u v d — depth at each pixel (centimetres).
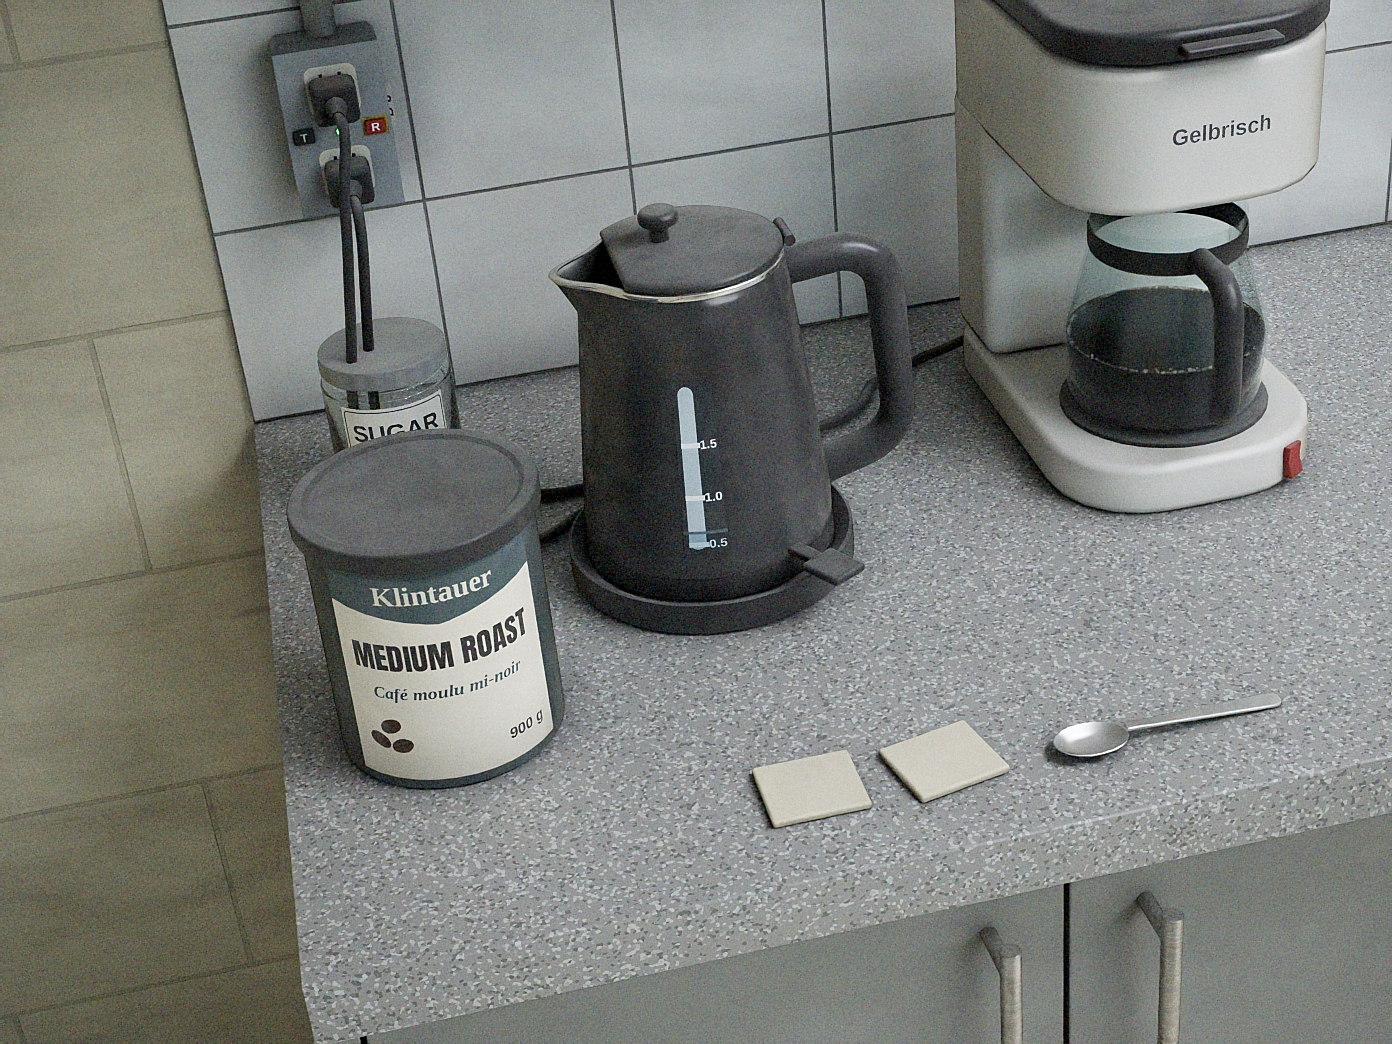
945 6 154.4
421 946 108.6
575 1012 116.7
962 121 145.2
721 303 122.5
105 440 157.4
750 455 126.6
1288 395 142.0
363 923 110.5
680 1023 118.8
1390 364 151.9
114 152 147.0
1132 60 122.7
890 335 131.4
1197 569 131.8
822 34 153.4
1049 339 149.8
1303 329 157.5
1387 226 171.3
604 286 123.8
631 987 116.7
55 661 165.5
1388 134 167.5
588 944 109.3
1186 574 131.4
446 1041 115.8
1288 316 159.5
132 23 143.0
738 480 127.0
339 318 156.2
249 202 150.4
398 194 147.4
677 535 128.3
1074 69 125.1
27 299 150.8
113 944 180.0
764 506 128.3
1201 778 114.7
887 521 139.6
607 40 150.2
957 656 126.1
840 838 113.0
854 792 115.4
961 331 162.0
